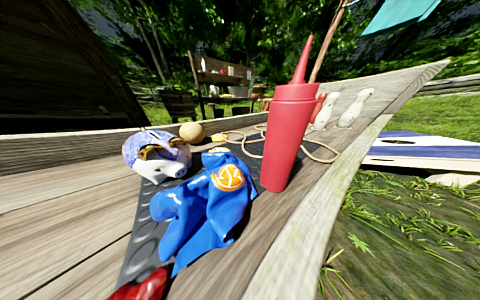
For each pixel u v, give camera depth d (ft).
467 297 1.889
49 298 0.382
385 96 2.180
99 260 0.419
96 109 5.326
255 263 0.377
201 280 0.354
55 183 0.730
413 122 8.517
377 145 3.815
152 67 40.099
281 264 0.231
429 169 3.637
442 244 2.287
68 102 5.009
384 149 3.586
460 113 9.433
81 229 0.503
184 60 49.309
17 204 0.635
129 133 0.967
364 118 2.246
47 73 4.684
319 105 1.846
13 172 0.822
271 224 0.469
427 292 1.836
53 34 4.468
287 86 0.354
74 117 4.335
